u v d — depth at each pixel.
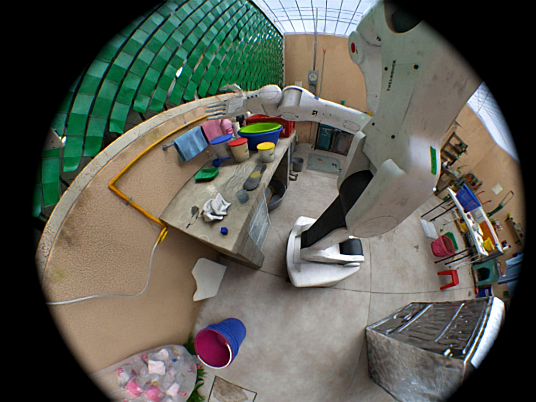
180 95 0.296
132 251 0.291
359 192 0.242
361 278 0.919
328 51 0.689
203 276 0.786
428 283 0.700
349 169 0.268
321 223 0.461
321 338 0.666
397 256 0.979
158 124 0.276
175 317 0.512
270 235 1.223
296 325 0.751
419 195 0.118
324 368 0.494
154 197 0.386
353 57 0.100
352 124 0.247
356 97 1.248
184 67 0.203
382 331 0.482
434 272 0.743
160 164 0.370
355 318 0.722
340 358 0.529
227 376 0.448
